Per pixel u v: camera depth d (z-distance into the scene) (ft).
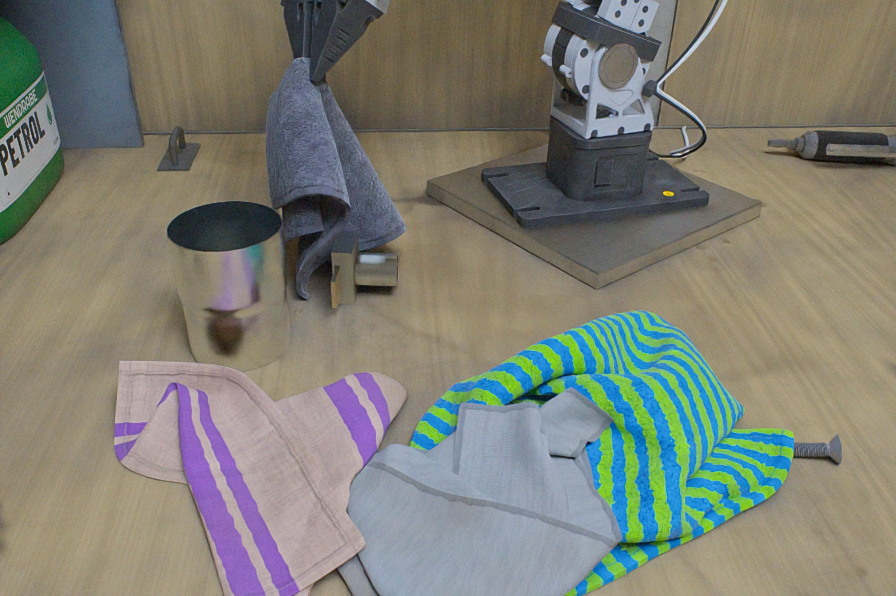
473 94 3.564
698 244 2.674
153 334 2.178
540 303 2.349
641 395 1.667
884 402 1.998
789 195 3.015
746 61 3.590
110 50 3.066
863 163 3.292
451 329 2.227
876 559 1.587
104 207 2.814
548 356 1.750
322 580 1.518
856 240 2.721
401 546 1.516
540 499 1.517
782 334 2.240
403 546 1.517
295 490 1.663
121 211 2.791
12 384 1.987
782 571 1.558
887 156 3.173
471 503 1.542
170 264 2.494
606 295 2.393
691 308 2.343
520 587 1.416
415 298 2.358
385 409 1.799
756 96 3.680
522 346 2.166
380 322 2.249
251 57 3.400
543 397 1.858
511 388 1.708
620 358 1.935
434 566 1.464
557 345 1.767
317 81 2.057
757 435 1.804
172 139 3.082
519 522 1.482
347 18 1.969
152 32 3.314
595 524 1.517
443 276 2.466
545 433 1.710
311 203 2.106
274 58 3.410
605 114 2.713
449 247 2.622
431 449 1.682
